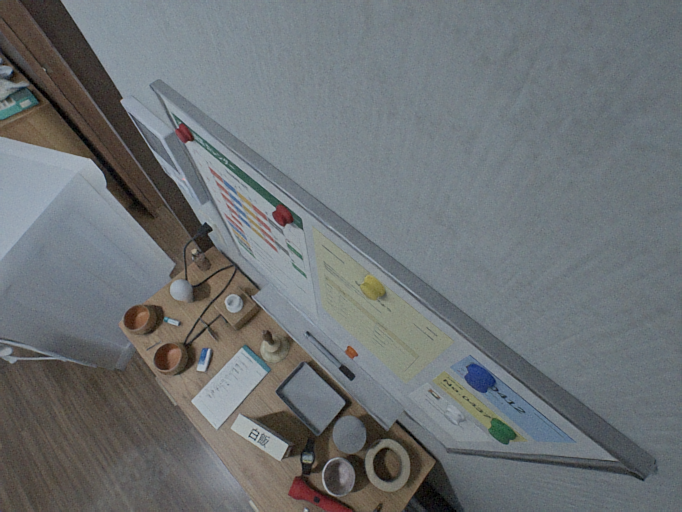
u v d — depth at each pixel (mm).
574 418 246
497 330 269
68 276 1292
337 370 712
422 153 201
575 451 283
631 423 227
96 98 652
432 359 378
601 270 166
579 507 394
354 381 701
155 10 325
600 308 182
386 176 240
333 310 550
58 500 1476
